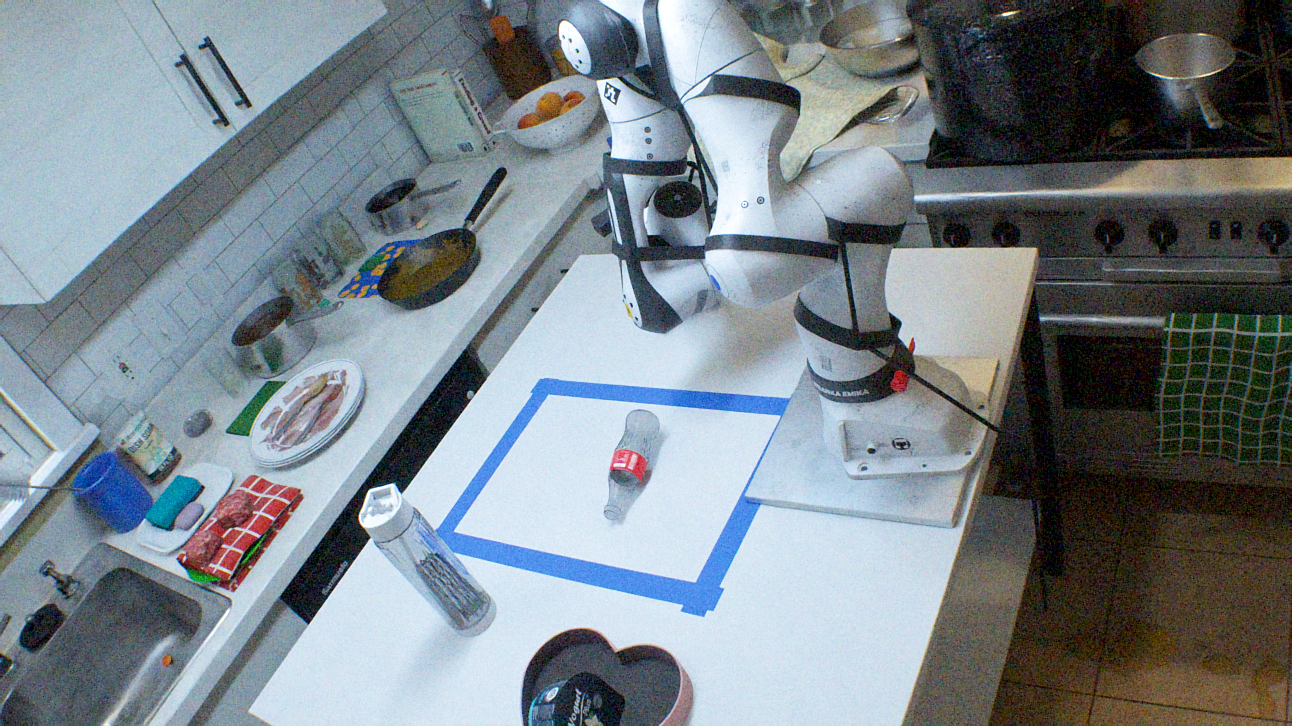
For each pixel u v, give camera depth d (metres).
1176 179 1.303
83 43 1.363
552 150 2.190
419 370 1.682
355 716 1.175
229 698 1.338
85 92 1.376
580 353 1.613
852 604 1.033
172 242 1.850
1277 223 1.262
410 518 1.097
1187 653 1.617
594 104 2.102
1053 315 1.544
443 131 2.359
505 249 1.913
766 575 1.112
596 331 1.645
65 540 1.644
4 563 1.552
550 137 2.083
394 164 2.375
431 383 1.677
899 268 1.457
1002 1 1.333
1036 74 1.353
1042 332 1.643
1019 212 1.494
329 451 1.595
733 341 1.478
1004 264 1.368
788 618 1.053
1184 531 1.813
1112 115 1.452
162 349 1.838
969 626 1.627
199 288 1.909
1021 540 1.718
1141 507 1.902
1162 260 1.422
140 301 1.793
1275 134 1.271
